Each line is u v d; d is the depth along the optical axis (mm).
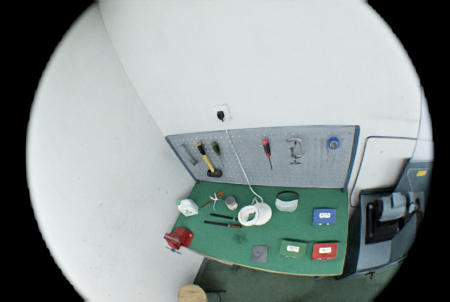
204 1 517
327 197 1039
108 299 588
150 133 1198
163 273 1192
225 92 866
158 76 909
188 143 1194
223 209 1286
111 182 900
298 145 884
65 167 594
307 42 538
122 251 889
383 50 355
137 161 1095
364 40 390
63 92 526
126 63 886
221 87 850
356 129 664
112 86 868
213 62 756
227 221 1199
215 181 1559
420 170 475
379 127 637
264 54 651
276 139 909
